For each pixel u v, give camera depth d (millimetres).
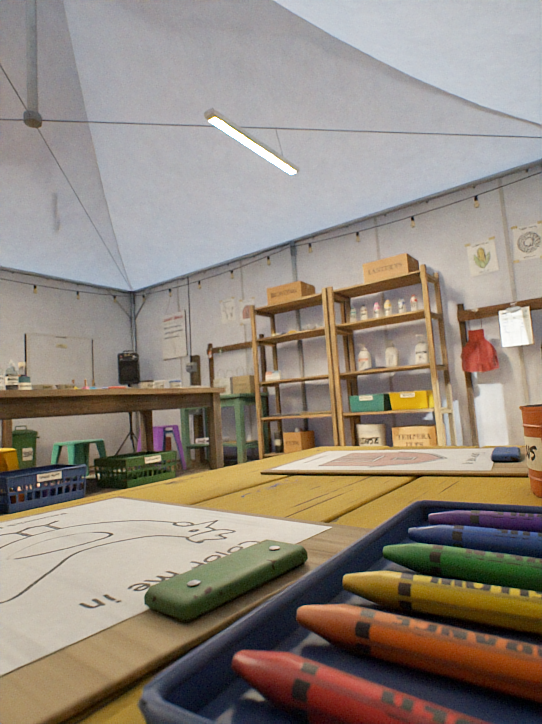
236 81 3456
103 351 6139
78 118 4181
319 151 3754
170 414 6054
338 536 275
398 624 138
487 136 3433
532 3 2198
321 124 3559
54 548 290
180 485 537
